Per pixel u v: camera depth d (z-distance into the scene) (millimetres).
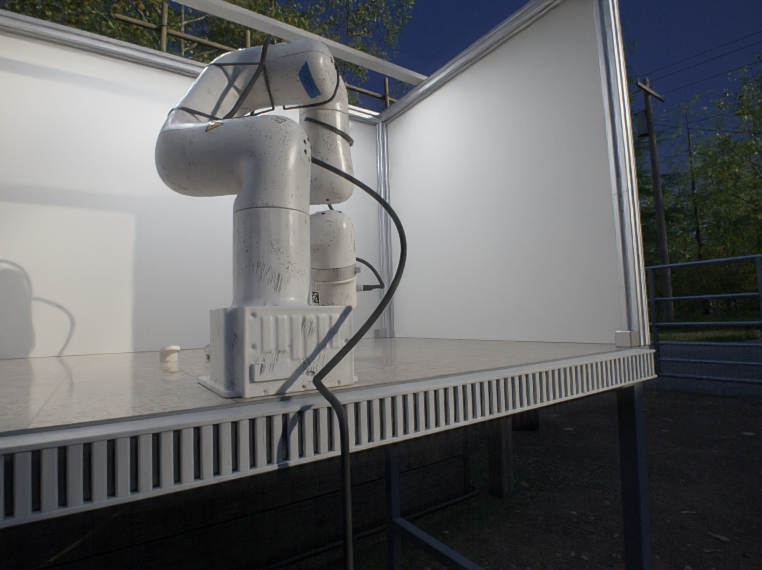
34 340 852
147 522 1206
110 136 961
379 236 1365
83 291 908
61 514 231
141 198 989
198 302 1043
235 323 357
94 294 920
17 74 868
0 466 218
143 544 1197
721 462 2141
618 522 1589
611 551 1394
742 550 1342
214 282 1068
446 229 1142
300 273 417
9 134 853
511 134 961
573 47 831
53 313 874
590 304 798
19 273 847
